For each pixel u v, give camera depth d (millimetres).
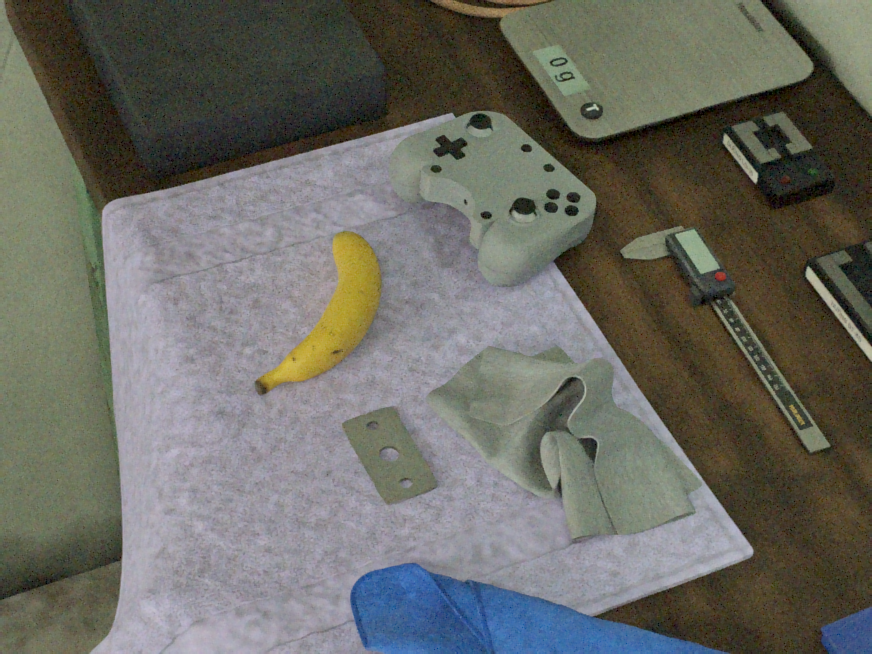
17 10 1788
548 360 1497
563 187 1580
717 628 1367
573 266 1590
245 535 1407
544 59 1726
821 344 1539
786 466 1460
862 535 1420
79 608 2401
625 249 1598
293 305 1552
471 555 1398
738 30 1756
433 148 1599
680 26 1758
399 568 1379
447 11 1796
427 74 1739
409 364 1513
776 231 1619
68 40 1762
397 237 1602
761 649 1356
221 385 1497
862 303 1537
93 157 1664
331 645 1346
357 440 1461
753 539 1417
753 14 1770
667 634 1359
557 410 1467
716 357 1529
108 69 1679
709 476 1453
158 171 1640
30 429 2232
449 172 1581
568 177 1588
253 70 1662
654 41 1744
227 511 1420
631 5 1776
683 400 1500
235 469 1445
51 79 1728
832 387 1511
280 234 1603
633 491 1430
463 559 1396
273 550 1399
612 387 1502
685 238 1592
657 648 1330
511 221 1546
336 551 1399
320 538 1406
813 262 1574
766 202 1641
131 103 1635
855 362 1527
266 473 1443
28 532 2347
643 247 1600
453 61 1751
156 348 1534
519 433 1444
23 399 2196
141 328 1558
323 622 1359
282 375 1487
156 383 1520
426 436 1468
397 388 1498
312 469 1446
